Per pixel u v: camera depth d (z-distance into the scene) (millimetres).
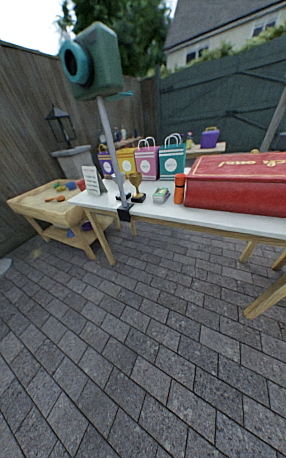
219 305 860
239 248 1176
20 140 1490
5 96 1325
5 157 1415
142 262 1211
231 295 897
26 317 986
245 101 2703
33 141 1602
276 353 664
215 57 5913
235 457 484
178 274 1070
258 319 777
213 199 454
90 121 2229
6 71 1303
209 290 942
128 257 1282
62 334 864
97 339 815
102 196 726
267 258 1070
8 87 1333
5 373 755
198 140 3452
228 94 2745
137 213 555
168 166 715
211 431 529
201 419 553
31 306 1041
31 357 794
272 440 498
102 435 560
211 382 623
